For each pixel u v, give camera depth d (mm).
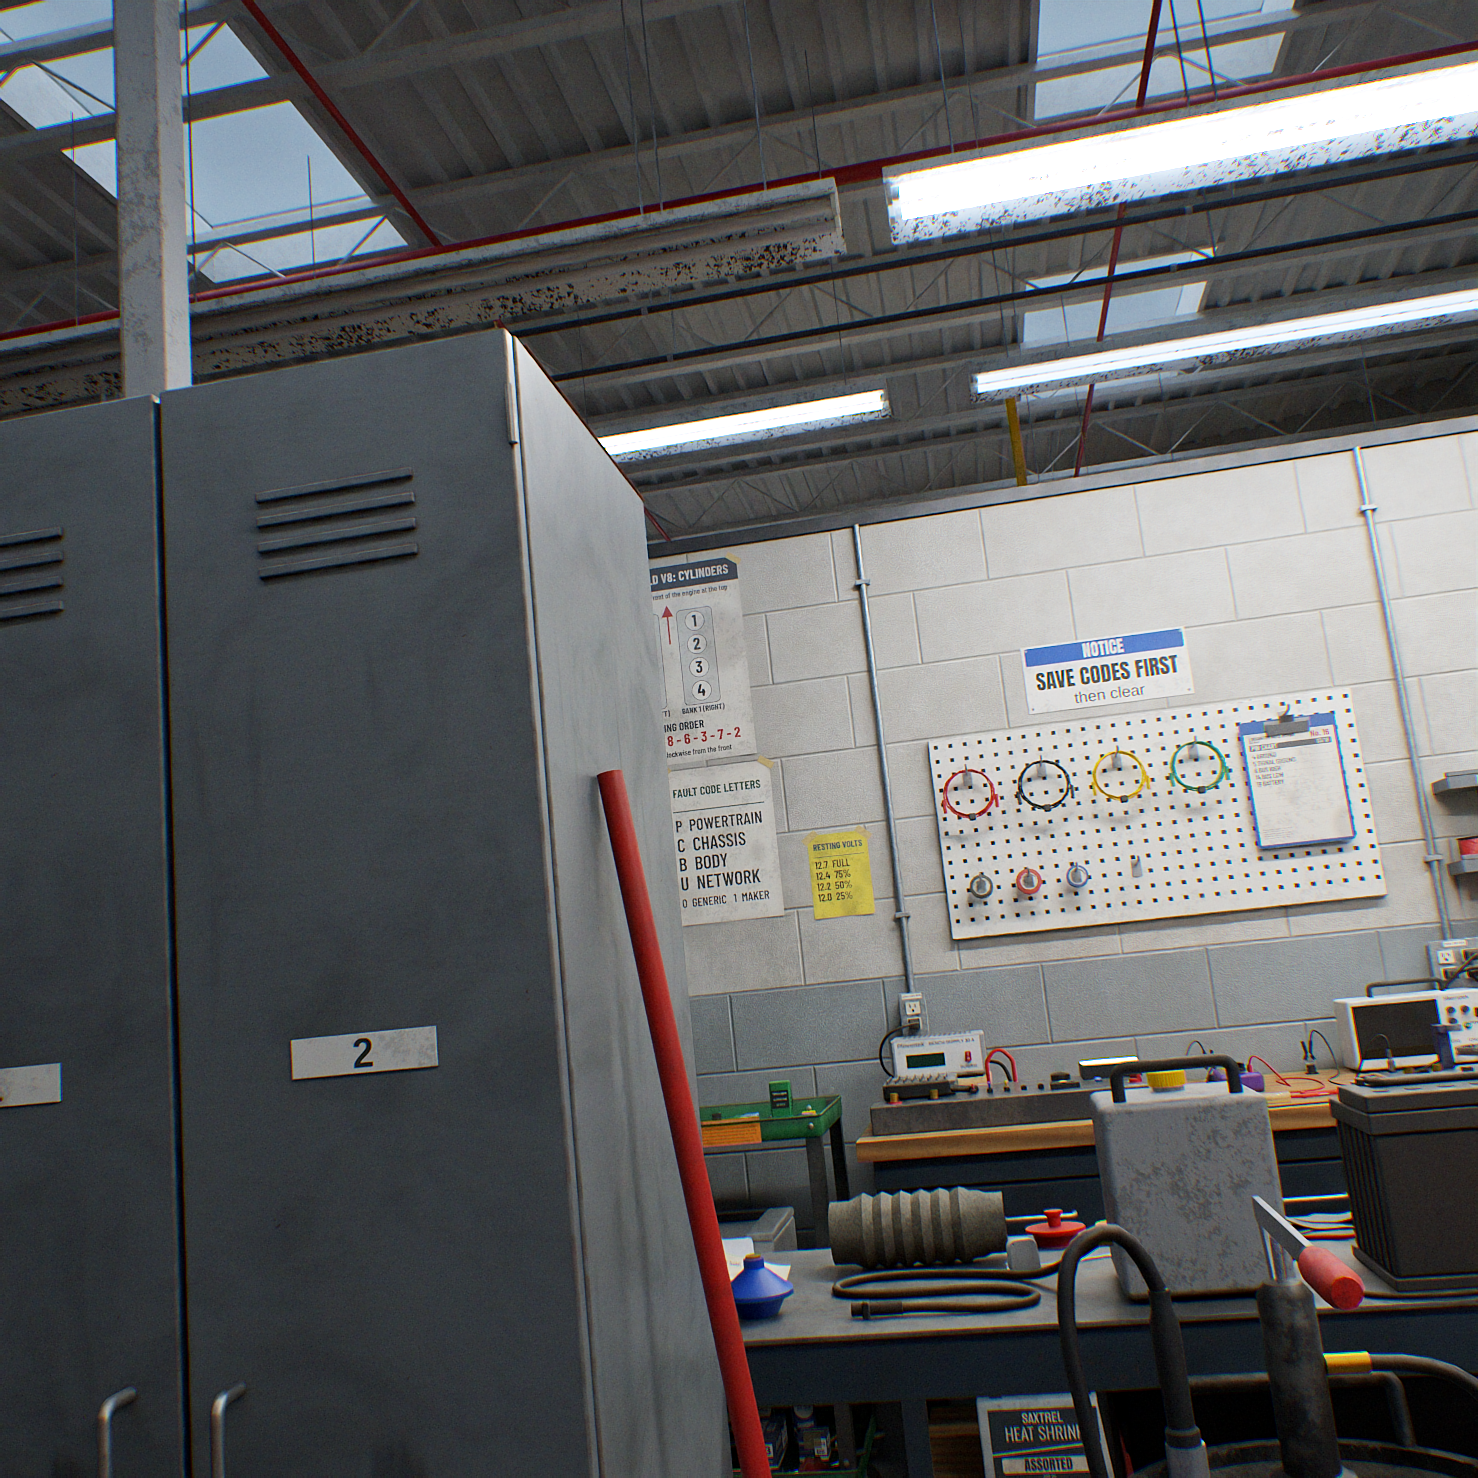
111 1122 1105
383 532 1137
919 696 3700
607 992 1186
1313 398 10802
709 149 6858
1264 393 10467
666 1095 1177
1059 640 3654
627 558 1476
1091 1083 2965
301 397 1174
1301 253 7521
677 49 6105
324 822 1111
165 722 1157
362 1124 1067
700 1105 3642
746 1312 1528
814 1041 3613
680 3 5104
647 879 1379
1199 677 3573
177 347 1786
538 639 1123
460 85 6198
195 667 1153
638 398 9648
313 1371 1044
